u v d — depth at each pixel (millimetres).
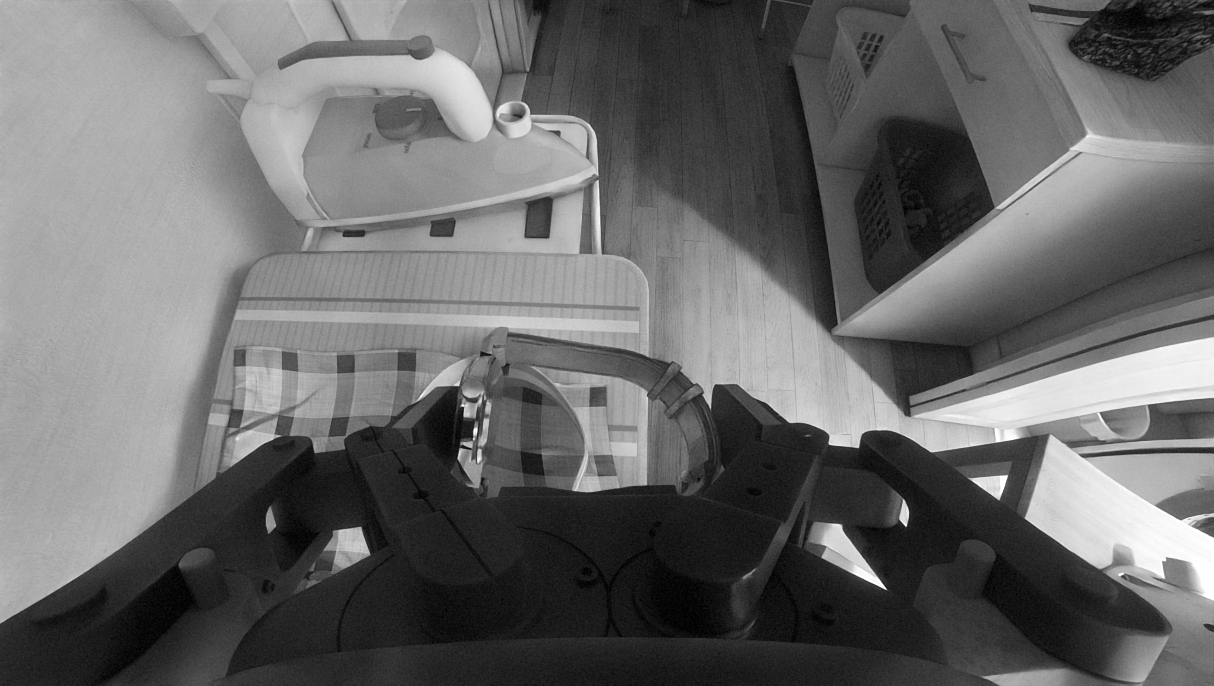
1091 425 947
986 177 648
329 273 339
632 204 1394
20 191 210
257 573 64
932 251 1285
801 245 1355
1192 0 429
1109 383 695
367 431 90
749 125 1507
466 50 1201
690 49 1634
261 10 362
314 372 313
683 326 1269
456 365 240
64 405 237
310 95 271
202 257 354
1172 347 523
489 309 329
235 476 71
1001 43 584
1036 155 540
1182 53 457
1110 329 601
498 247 366
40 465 226
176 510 58
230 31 332
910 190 1262
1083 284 804
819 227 1377
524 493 74
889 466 78
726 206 1396
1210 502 742
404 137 307
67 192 230
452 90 271
